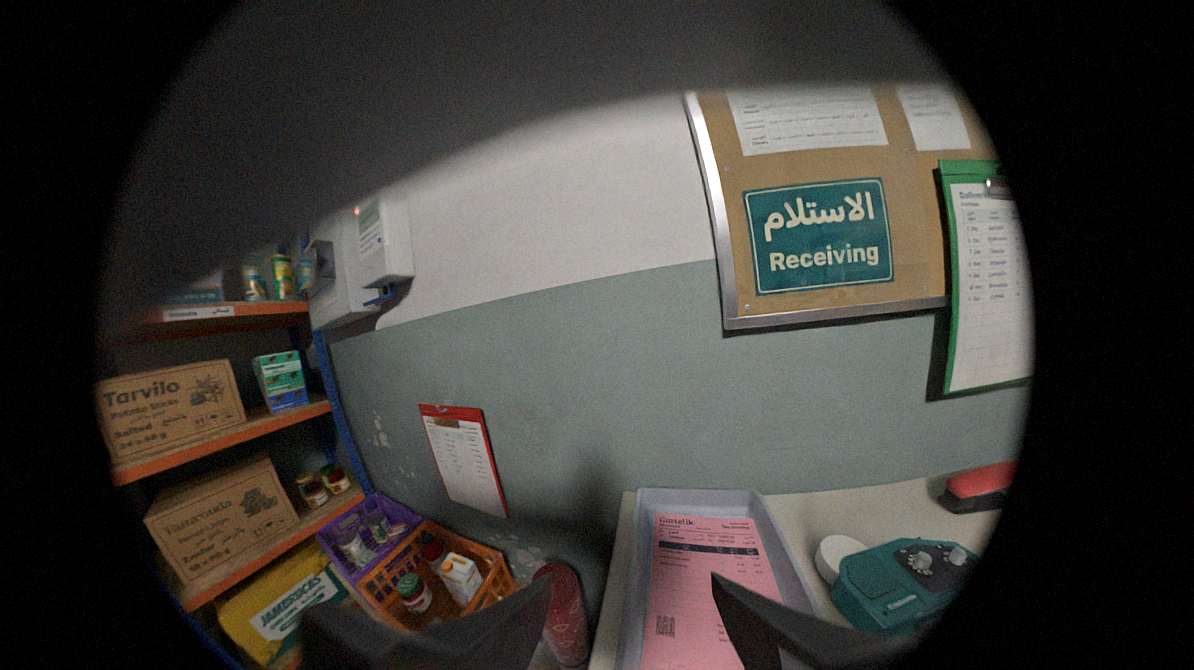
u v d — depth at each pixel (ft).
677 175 0.868
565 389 1.245
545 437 1.354
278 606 1.225
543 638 1.836
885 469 0.663
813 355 0.775
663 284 0.975
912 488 0.552
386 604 1.391
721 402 0.957
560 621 1.049
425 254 1.490
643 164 0.910
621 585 0.681
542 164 1.079
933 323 0.524
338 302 1.628
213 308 1.281
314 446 2.929
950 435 0.504
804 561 0.545
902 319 0.590
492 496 1.567
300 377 2.122
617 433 1.175
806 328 0.773
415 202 1.460
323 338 2.543
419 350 1.673
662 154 0.871
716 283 0.891
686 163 0.844
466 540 1.787
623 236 1.004
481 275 1.332
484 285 1.335
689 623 0.486
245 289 1.662
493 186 1.204
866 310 0.617
